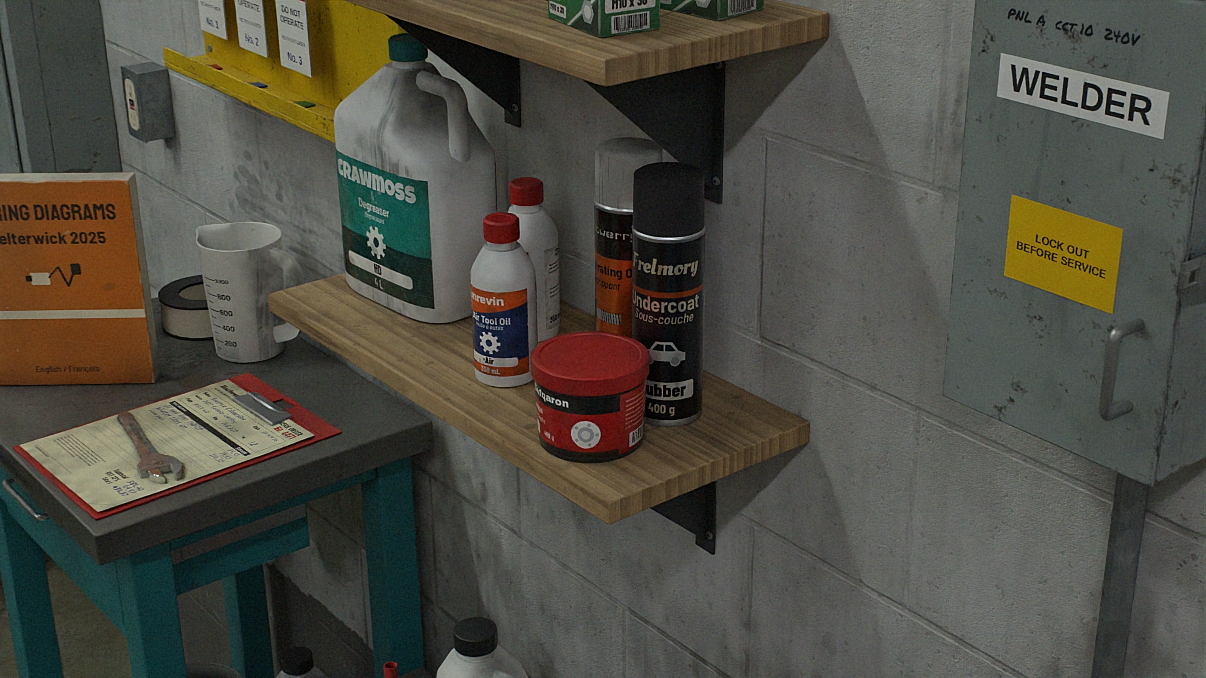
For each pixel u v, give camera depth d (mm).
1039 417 1175
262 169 2310
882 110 1362
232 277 2175
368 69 1979
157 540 1876
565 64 1283
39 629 2400
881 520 1491
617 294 1552
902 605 1498
